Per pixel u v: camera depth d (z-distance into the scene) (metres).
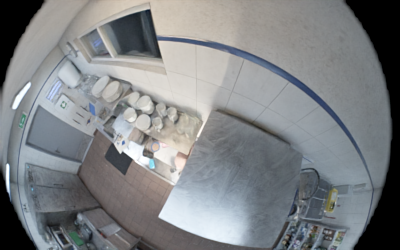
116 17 0.326
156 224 1.797
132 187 2.100
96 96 0.858
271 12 0.141
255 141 0.508
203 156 0.489
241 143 0.507
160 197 2.045
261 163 0.467
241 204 0.402
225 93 0.558
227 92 0.544
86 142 2.356
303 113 0.366
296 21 0.116
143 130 0.990
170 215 0.391
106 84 0.851
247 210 0.389
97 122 1.745
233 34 0.272
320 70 0.176
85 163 2.239
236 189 0.430
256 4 0.142
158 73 0.639
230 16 0.216
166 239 1.652
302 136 0.483
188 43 0.373
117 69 0.774
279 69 0.288
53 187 0.795
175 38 0.366
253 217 0.372
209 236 0.349
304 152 0.586
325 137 0.352
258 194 0.413
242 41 0.280
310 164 0.655
